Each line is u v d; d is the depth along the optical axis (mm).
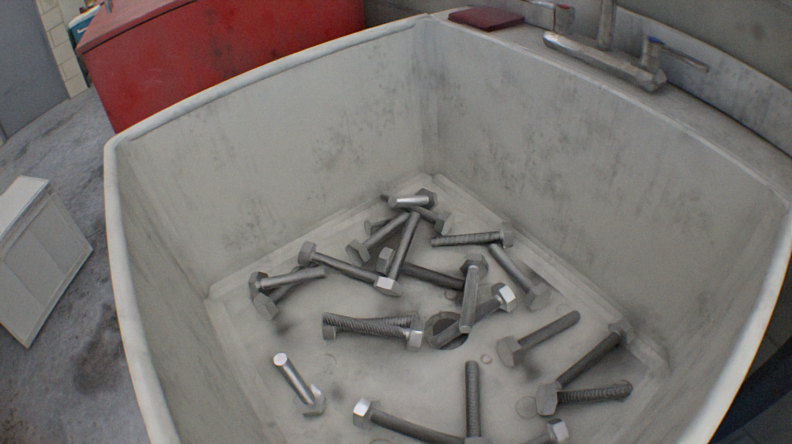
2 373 1035
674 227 394
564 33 456
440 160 765
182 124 473
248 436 355
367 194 741
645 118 371
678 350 437
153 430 172
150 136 452
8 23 2373
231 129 521
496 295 567
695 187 349
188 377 287
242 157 554
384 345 558
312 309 611
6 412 907
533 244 641
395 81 639
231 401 388
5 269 1047
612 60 407
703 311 387
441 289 618
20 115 2987
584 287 573
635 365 480
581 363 480
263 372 536
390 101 656
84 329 1224
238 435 321
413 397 497
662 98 378
